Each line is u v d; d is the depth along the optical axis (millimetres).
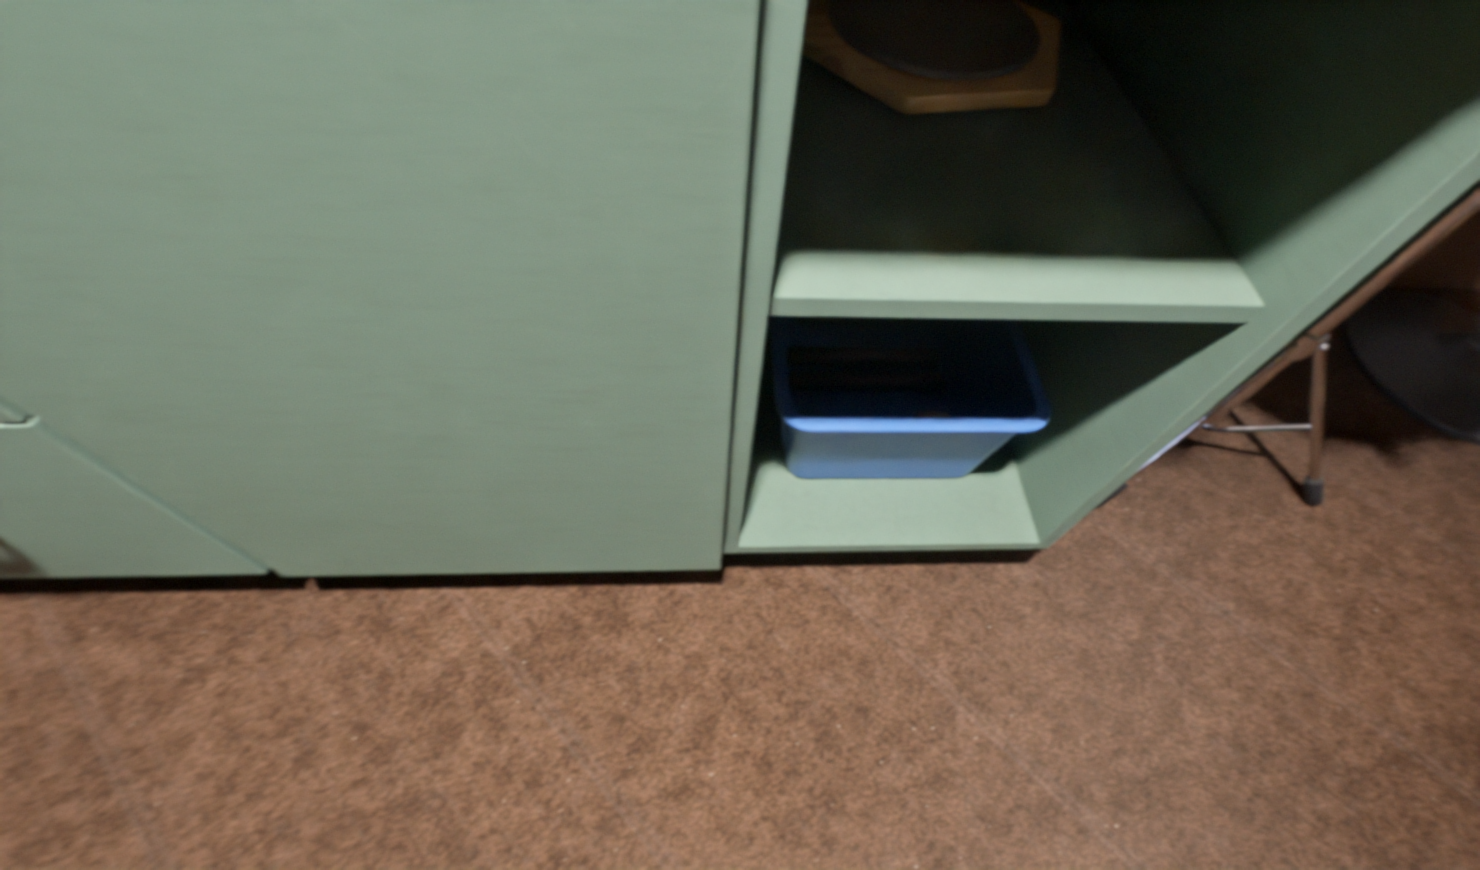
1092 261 447
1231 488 912
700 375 408
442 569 663
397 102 253
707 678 722
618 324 365
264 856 607
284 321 352
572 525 587
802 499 734
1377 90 362
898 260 434
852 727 704
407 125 261
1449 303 1146
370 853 613
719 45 240
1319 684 765
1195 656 774
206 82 243
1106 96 573
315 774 646
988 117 541
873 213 460
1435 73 334
